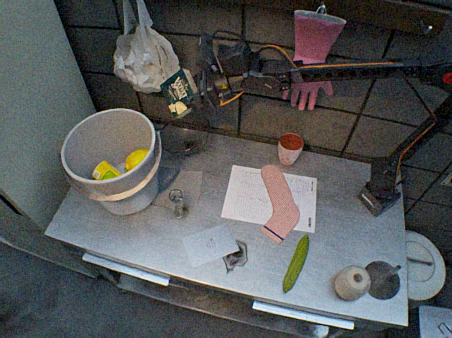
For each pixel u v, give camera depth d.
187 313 1.551
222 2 0.810
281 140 1.087
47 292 1.607
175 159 1.143
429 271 1.255
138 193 0.922
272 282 0.869
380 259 0.895
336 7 0.722
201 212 1.011
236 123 1.176
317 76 0.728
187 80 0.827
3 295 1.587
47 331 1.480
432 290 1.212
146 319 1.532
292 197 1.032
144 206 1.003
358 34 0.775
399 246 0.916
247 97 1.061
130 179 0.843
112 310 1.558
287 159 1.071
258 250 0.929
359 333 1.455
